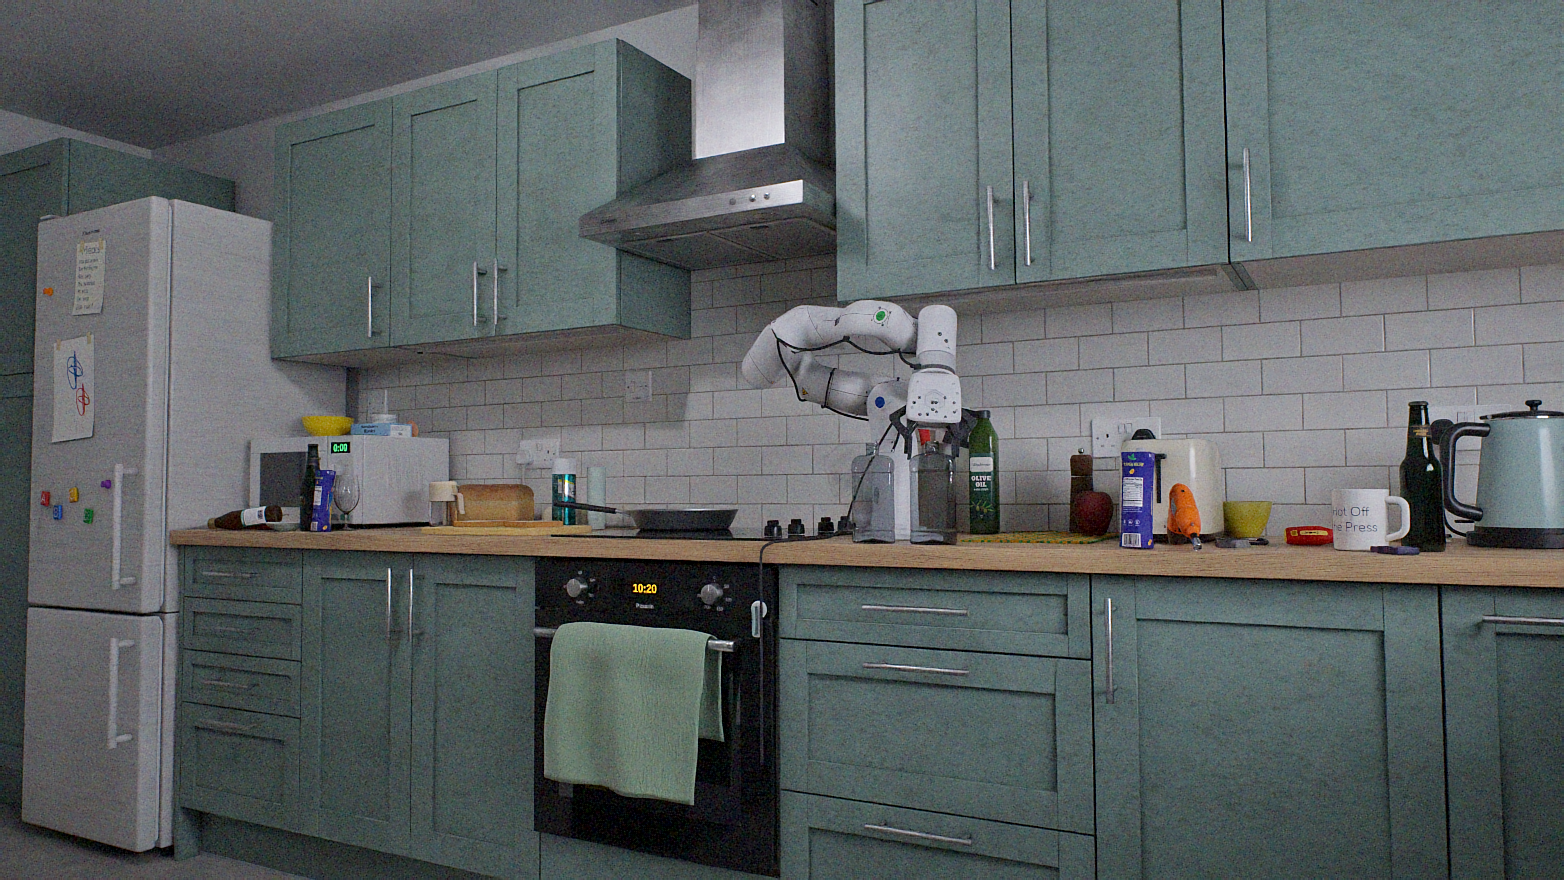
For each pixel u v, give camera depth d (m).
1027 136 2.155
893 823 1.948
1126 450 2.007
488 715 2.441
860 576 1.999
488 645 2.449
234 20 3.047
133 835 2.919
